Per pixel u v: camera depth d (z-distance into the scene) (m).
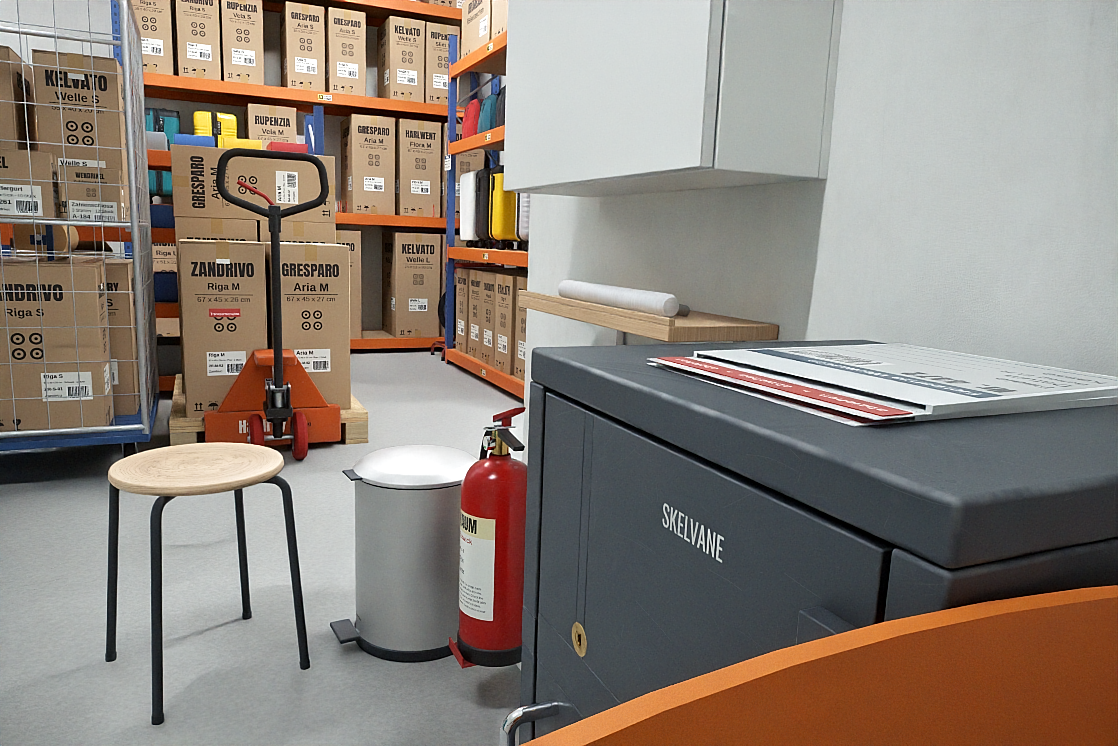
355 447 3.447
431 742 1.454
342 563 2.229
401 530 1.673
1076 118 0.590
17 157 2.596
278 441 3.307
